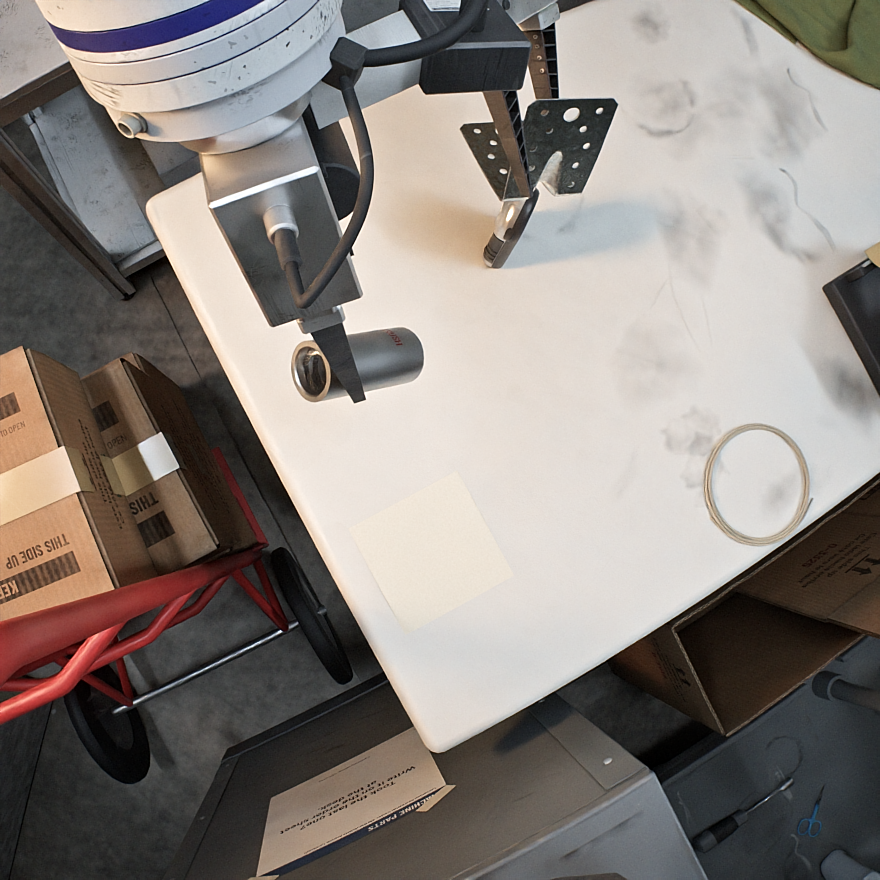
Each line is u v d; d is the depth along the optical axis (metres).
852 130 0.777
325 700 1.382
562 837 0.528
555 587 0.699
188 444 1.094
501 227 0.657
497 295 0.744
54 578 0.736
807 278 0.747
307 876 0.659
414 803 0.720
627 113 0.777
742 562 0.701
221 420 1.467
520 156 0.477
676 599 0.695
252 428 1.464
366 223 0.756
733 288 0.745
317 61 0.253
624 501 0.711
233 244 0.289
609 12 0.798
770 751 1.176
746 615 1.265
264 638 1.272
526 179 0.489
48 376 0.807
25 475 0.751
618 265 0.749
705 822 1.158
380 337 0.459
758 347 0.735
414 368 0.470
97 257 1.265
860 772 1.164
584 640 0.690
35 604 0.731
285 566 1.219
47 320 1.500
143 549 0.885
